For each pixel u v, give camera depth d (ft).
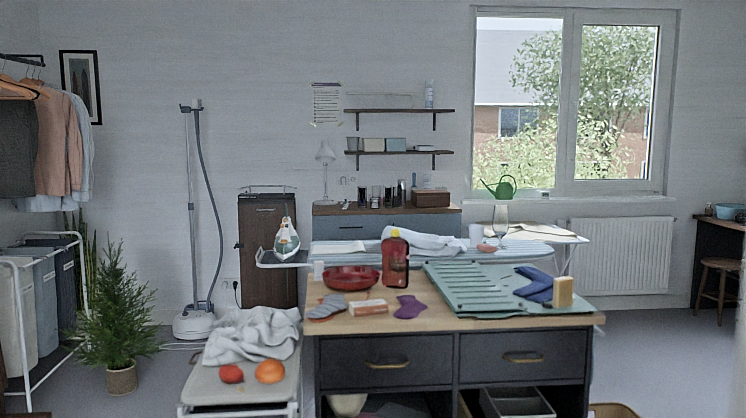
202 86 12.384
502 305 5.602
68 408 9.249
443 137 13.076
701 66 13.418
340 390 5.485
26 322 9.150
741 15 13.322
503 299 5.793
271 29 12.341
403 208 11.923
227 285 13.082
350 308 5.661
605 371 10.627
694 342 12.035
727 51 13.424
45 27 11.893
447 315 5.602
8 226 10.608
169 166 12.576
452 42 12.764
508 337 5.557
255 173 12.784
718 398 9.583
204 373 5.769
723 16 13.283
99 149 12.376
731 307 14.286
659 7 13.102
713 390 9.871
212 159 12.644
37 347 9.514
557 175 13.655
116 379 9.600
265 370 5.547
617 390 9.871
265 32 12.339
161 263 12.888
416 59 12.744
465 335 5.510
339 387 5.465
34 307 9.405
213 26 12.215
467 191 13.481
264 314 6.559
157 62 12.217
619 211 13.778
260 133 12.659
